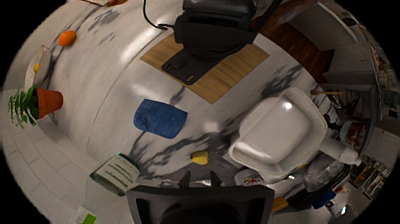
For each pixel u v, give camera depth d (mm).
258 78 234
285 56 216
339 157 173
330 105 256
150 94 238
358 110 830
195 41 96
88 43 179
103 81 222
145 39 198
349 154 144
